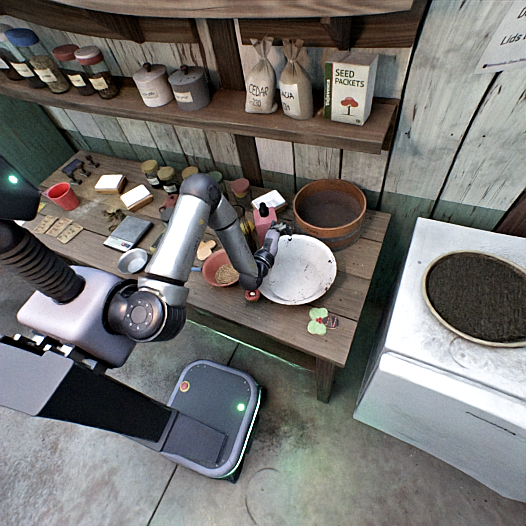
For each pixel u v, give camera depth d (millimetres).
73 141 1835
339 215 1120
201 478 1480
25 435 1730
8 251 479
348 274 1067
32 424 1754
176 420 882
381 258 1469
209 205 670
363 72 731
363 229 1162
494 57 752
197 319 1736
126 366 1862
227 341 1857
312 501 1372
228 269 1138
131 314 593
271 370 1721
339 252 1118
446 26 742
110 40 1165
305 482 1412
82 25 1134
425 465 1389
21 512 1555
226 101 1020
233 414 1391
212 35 979
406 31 742
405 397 942
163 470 1523
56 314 587
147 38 1048
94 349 610
